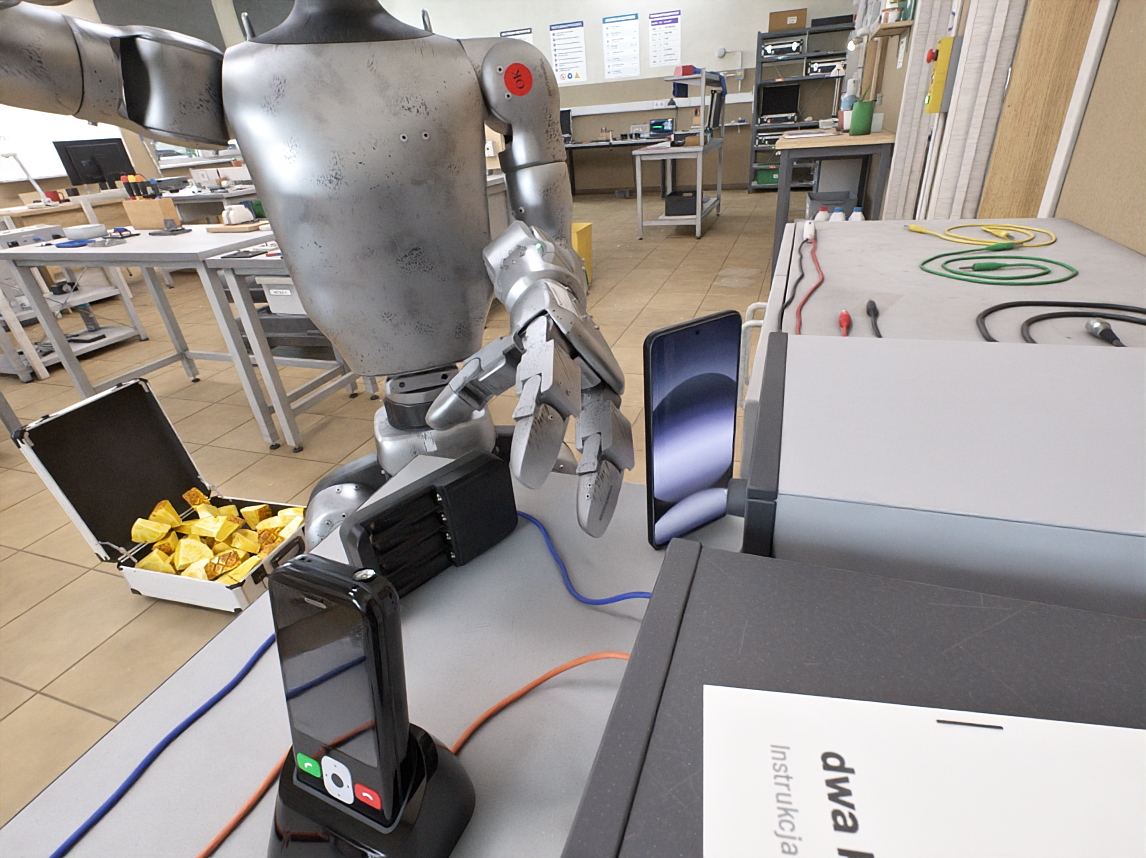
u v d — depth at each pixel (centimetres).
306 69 45.3
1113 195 82.8
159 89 43.5
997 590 17.8
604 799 10.9
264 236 207.4
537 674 32.5
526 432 27.6
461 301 56.6
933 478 18.5
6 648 142.3
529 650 34.1
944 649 13.4
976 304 61.4
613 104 810.4
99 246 210.2
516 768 27.9
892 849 9.8
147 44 42.4
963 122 180.9
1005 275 69.9
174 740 30.5
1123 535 15.9
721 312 35.7
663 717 12.4
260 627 37.2
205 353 282.5
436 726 30.1
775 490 18.5
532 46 51.7
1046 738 11.2
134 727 31.4
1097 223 86.5
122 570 147.5
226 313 199.1
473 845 25.0
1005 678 12.7
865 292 67.9
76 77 39.6
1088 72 91.7
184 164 683.8
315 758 23.7
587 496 30.9
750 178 758.7
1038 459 19.0
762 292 364.1
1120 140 82.4
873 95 395.9
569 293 37.3
